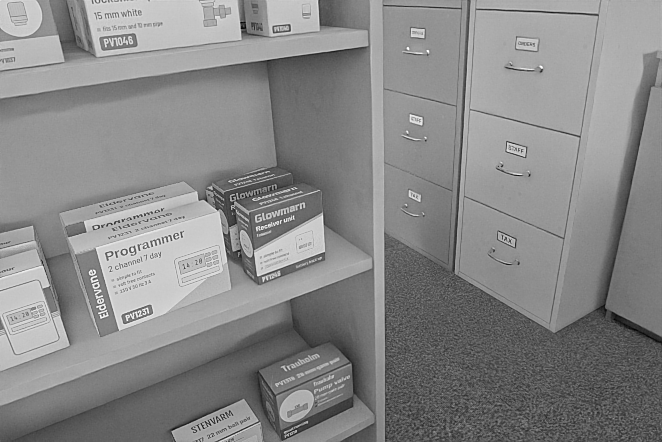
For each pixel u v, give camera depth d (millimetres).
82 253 547
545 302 1701
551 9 1399
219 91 825
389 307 1884
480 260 1916
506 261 1804
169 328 602
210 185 873
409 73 1972
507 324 1759
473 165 1816
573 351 1617
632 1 1310
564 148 1485
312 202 679
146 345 589
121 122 763
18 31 452
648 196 1490
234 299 650
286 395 787
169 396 920
